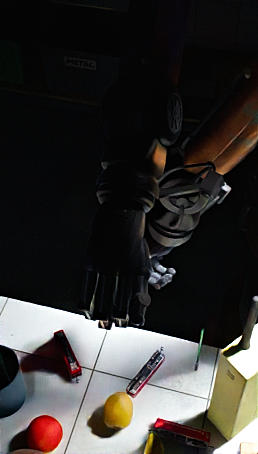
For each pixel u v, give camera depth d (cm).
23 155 261.7
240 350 80.5
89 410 97.6
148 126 60.3
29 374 101.9
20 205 242.2
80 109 262.2
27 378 101.5
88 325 108.1
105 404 94.6
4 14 288.4
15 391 92.9
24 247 227.8
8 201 243.7
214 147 70.9
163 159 62.2
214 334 172.5
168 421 94.3
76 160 259.3
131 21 63.0
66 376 101.6
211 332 172.9
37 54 273.3
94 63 246.6
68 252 226.0
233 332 146.1
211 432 95.0
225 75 270.7
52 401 98.7
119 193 58.7
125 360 103.5
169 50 62.3
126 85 62.4
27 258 224.3
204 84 255.0
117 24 275.6
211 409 93.3
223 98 67.6
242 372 78.6
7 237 231.1
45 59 252.6
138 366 102.7
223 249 226.2
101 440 94.4
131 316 54.7
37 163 258.3
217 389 87.5
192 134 71.7
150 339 106.1
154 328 203.9
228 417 89.1
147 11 62.2
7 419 96.8
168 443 93.9
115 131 62.4
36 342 106.0
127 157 59.6
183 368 102.4
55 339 104.4
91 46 286.2
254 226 113.5
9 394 91.9
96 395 99.3
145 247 58.1
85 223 235.5
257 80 64.6
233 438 94.4
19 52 254.1
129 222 58.2
